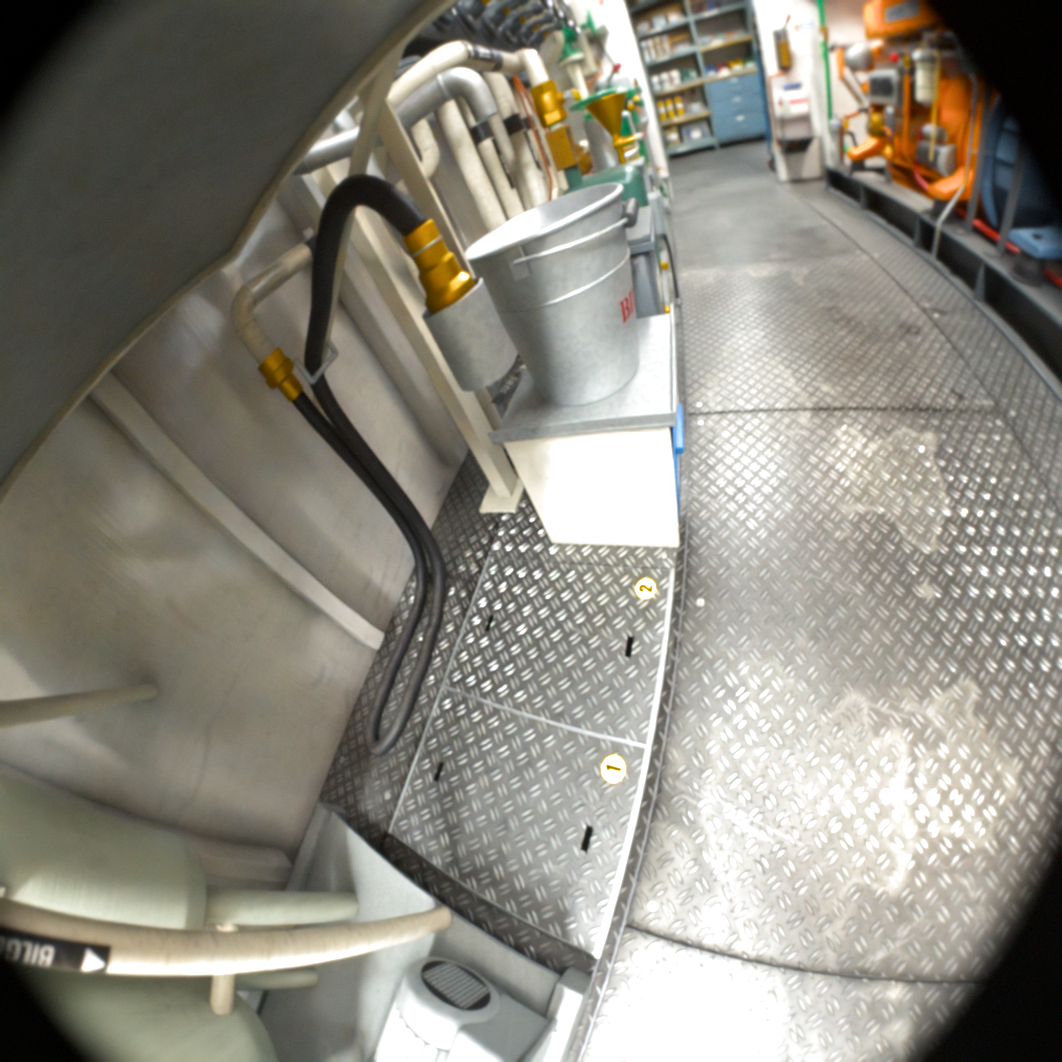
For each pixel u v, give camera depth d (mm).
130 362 379
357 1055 292
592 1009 299
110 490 370
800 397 699
